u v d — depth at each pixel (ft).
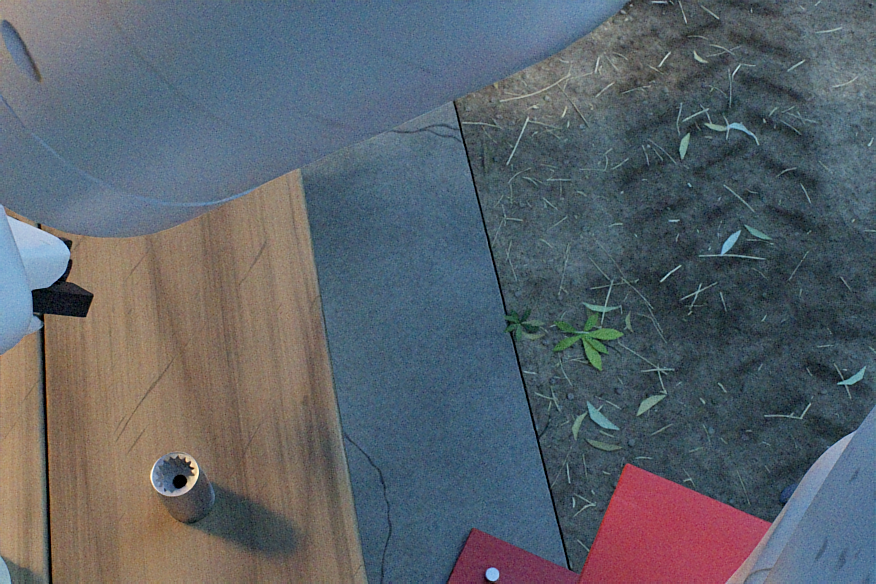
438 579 4.889
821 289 5.559
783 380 5.331
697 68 6.211
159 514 2.310
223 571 2.254
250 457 2.367
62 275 1.905
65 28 0.619
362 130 0.651
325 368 2.462
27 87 0.668
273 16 0.542
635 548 2.255
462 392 5.301
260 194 2.675
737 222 5.743
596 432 5.212
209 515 2.308
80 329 2.509
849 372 5.349
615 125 6.029
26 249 1.703
